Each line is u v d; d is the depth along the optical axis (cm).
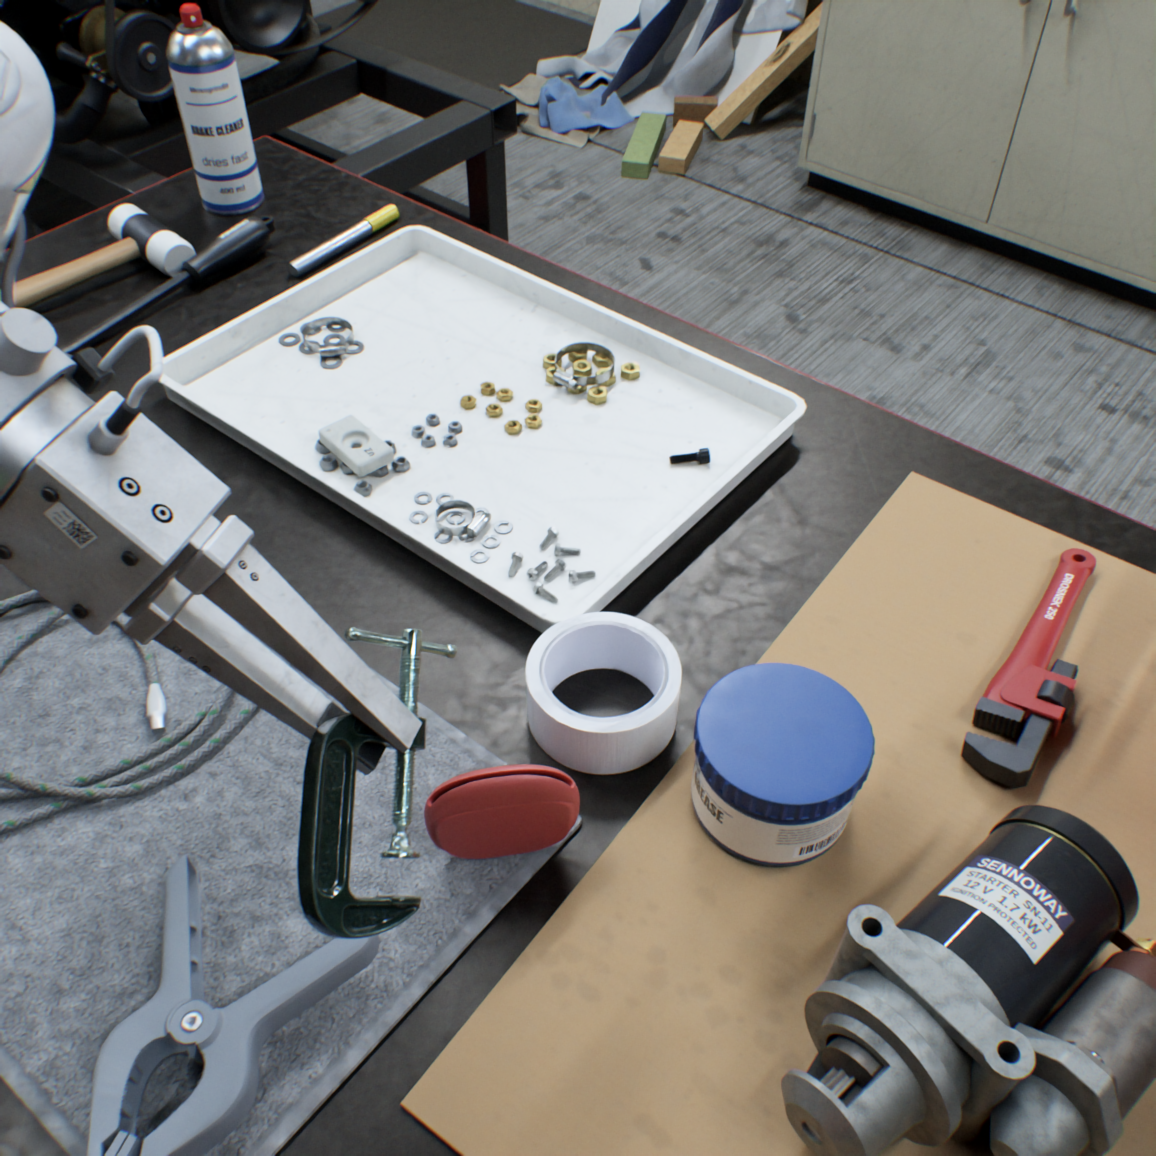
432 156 214.1
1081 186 245.6
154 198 124.4
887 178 273.5
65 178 209.6
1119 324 252.1
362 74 238.7
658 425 97.4
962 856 69.0
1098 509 91.2
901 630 81.5
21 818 69.3
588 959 64.2
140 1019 58.4
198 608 47.2
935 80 252.8
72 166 205.2
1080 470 217.7
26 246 117.3
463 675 78.8
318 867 45.8
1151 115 229.0
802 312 254.1
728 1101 58.9
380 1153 57.4
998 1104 54.3
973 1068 53.7
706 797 67.3
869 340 246.9
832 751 65.2
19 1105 58.8
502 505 90.2
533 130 311.7
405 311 109.0
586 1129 57.9
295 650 45.7
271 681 48.1
